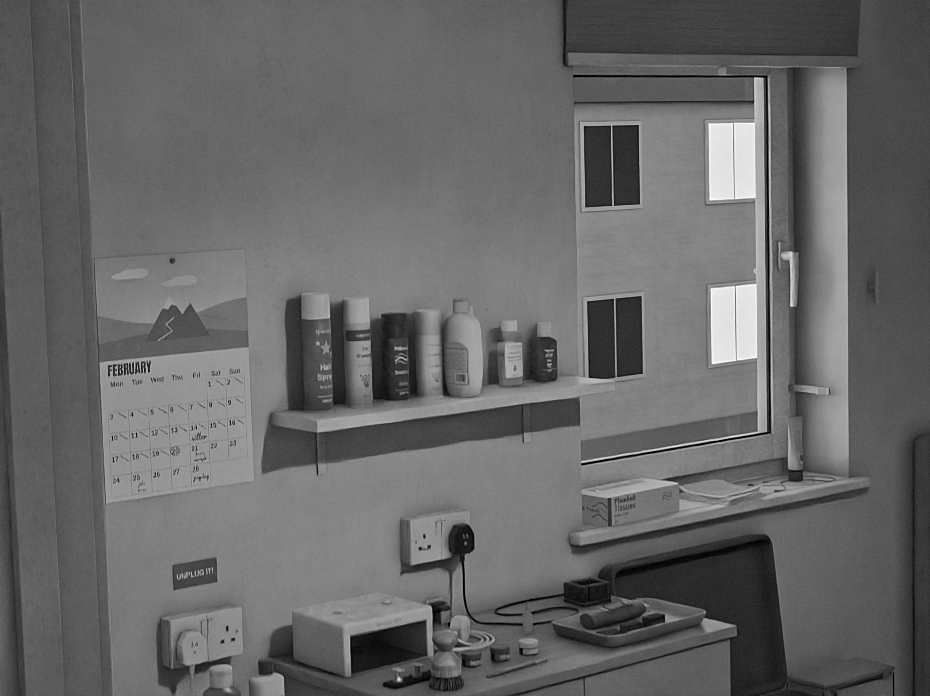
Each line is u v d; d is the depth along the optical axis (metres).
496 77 3.753
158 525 3.341
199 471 3.384
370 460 3.622
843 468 4.517
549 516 3.918
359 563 3.621
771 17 4.211
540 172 3.841
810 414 4.583
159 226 3.303
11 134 1.400
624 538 4.057
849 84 4.416
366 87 3.558
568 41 3.848
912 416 4.644
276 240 3.455
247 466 3.447
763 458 4.527
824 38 4.330
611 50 3.926
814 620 4.465
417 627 3.479
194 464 3.376
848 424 4.495
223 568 3.431
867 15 4.440
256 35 3.400
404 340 3.560
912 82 4.559
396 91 3.602
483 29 3.724
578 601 3.822
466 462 3.770
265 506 3.479
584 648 3.504
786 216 4.521
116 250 3.253
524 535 3.879
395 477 3.662
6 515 1.430
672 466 4.336
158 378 3.319
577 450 3.955
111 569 3.288
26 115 1.406
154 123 3.283
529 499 3.881
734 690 4.216
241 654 3.467
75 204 1.449
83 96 1.456
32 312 1.420
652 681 3.516
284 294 3.474
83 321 1.460
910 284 4.605
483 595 3.821
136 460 3.303
